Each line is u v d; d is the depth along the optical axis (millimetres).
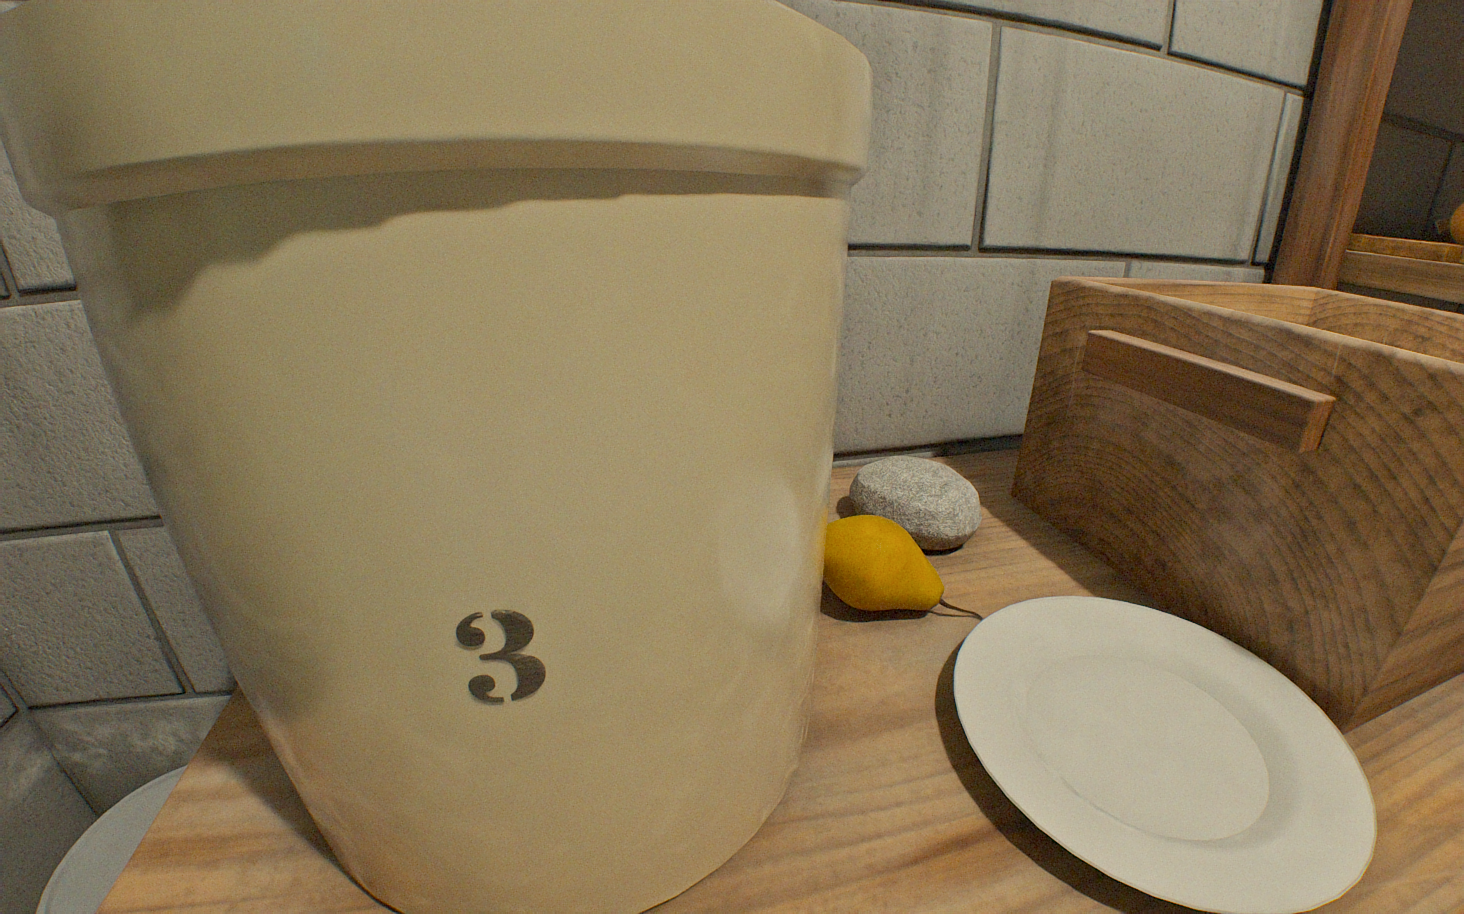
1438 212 678
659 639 155
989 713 275
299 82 82
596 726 156
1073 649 326
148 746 528
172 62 78
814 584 220
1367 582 247
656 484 138
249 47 78
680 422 136
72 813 510
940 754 272
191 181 89
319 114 84
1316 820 207
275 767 253
